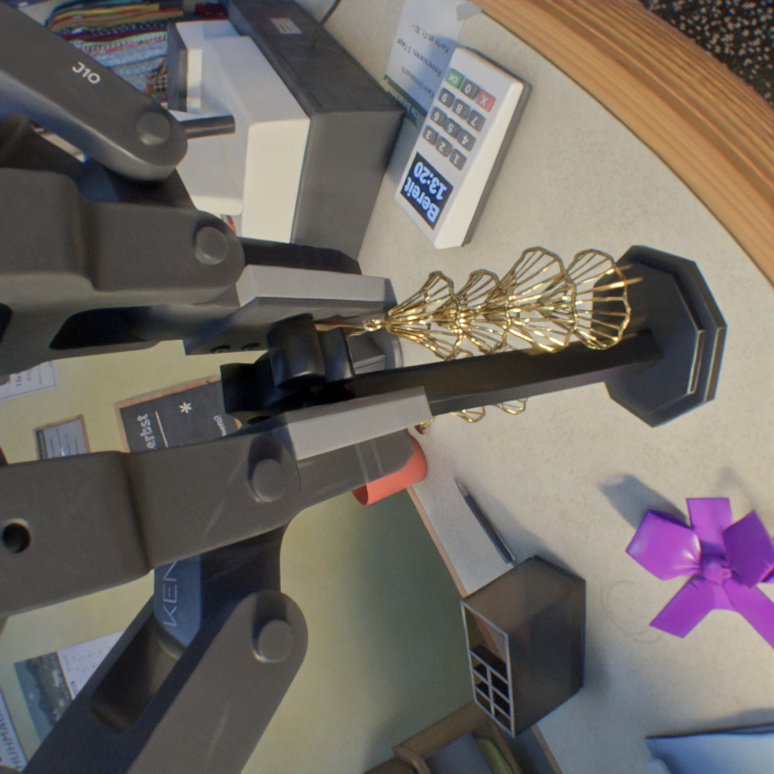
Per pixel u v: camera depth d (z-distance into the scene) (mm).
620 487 379
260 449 60
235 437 57
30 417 1624
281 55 507
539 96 340
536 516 489
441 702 1479
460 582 677
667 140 262
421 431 644
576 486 427
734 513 285
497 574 584
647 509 357
